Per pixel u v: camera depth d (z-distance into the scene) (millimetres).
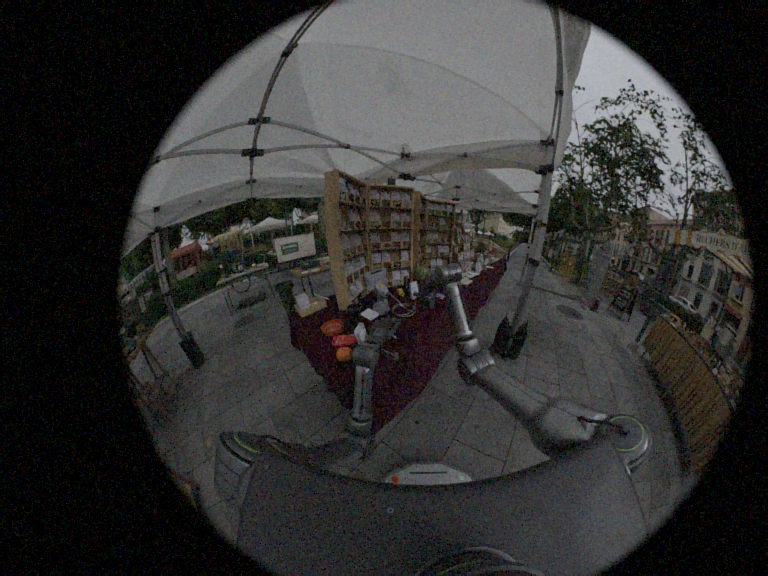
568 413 181
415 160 1381
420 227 1365
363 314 895
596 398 985
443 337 1142
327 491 51
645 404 658
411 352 786
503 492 62
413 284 1110
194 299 1555
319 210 6408
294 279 3541
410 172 1464
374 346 517
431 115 799
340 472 555
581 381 1214
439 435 890
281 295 1570
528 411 240
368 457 354
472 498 61
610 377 1164
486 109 643
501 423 959
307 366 1255
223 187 574
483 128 839
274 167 980
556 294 3613
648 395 725
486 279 1989
